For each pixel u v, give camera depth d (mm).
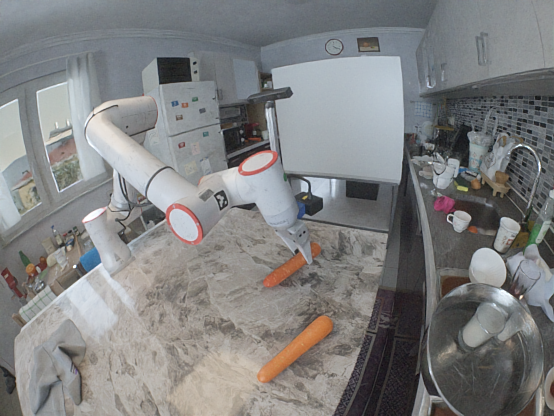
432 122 2367
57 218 900
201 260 608
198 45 1914
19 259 499
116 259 544
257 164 356
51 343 174
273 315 413
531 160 453
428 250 502
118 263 540
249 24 1872
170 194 296
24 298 320
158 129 1411
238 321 400
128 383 206
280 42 2738
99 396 143
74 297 385
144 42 1282
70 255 790
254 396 237
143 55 1342
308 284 491
